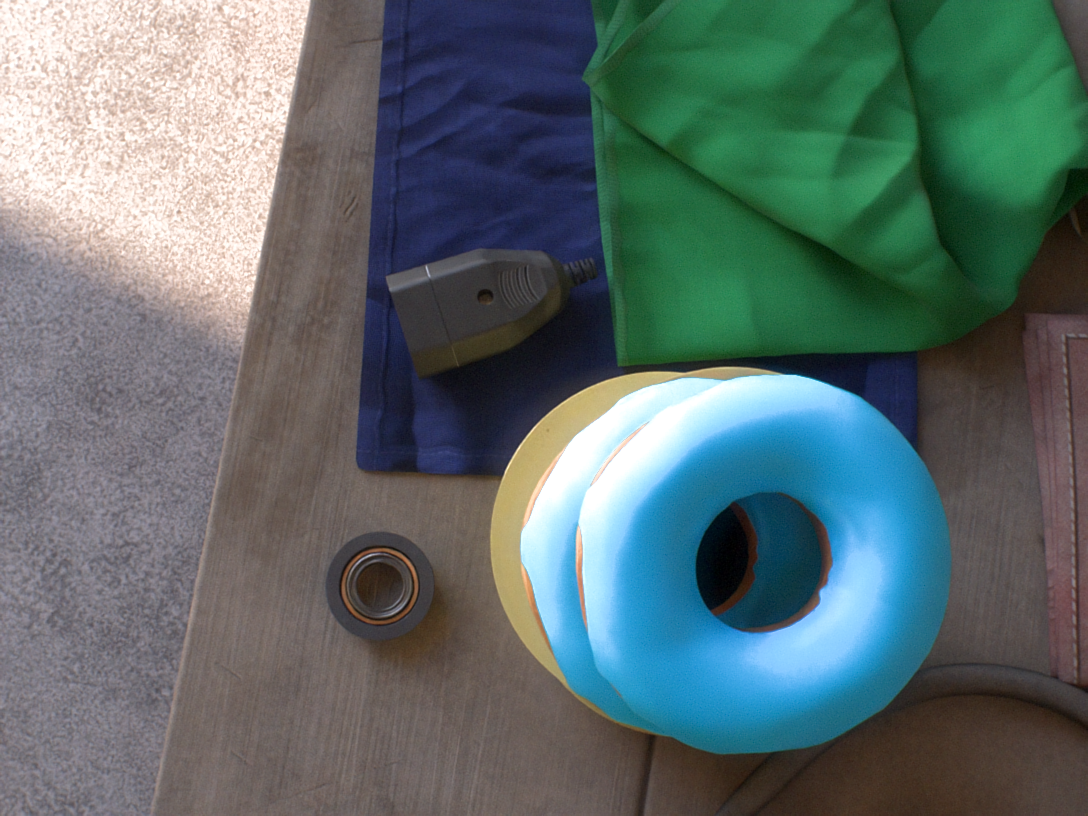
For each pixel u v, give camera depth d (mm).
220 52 1546
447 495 600
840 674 417
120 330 1507
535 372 605
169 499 1484
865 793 585
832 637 421
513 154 618
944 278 580
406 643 592
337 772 586
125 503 1483
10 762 1450
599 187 614
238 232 1520
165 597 1471
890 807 584
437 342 589
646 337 597
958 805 584
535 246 612
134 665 1462
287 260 614
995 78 611
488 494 600
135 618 1468
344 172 618
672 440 421
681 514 419
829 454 423
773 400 425
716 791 585
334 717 589
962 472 601
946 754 587
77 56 1546
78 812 1443
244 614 594
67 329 1507
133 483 1486
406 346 607
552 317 598
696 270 607
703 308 601
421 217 614
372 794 585
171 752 587
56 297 1511
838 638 420
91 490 1485
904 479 425
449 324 590
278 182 618
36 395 1498
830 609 425
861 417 428
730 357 598
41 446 1491
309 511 600
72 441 1492
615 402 530
